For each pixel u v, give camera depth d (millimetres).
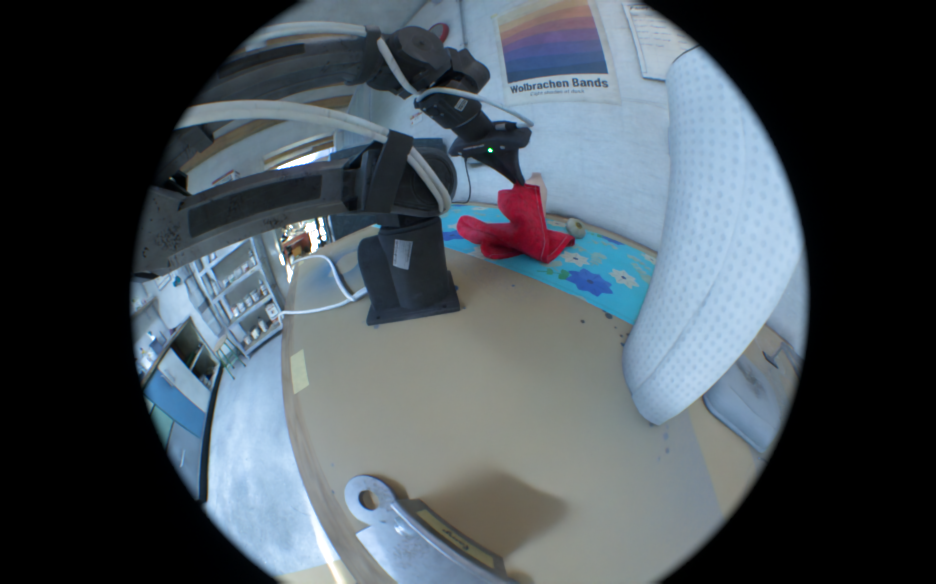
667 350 66
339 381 131
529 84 322
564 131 380
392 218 154
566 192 507
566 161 444
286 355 147
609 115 241
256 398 710
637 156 262
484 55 294
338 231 579
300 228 3043
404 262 170
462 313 199
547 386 125
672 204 53
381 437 96
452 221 502
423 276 183
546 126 408
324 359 149
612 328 161
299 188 70
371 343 170
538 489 64
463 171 758
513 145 175
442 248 190
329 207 98
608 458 66
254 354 1111
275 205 61
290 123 697
